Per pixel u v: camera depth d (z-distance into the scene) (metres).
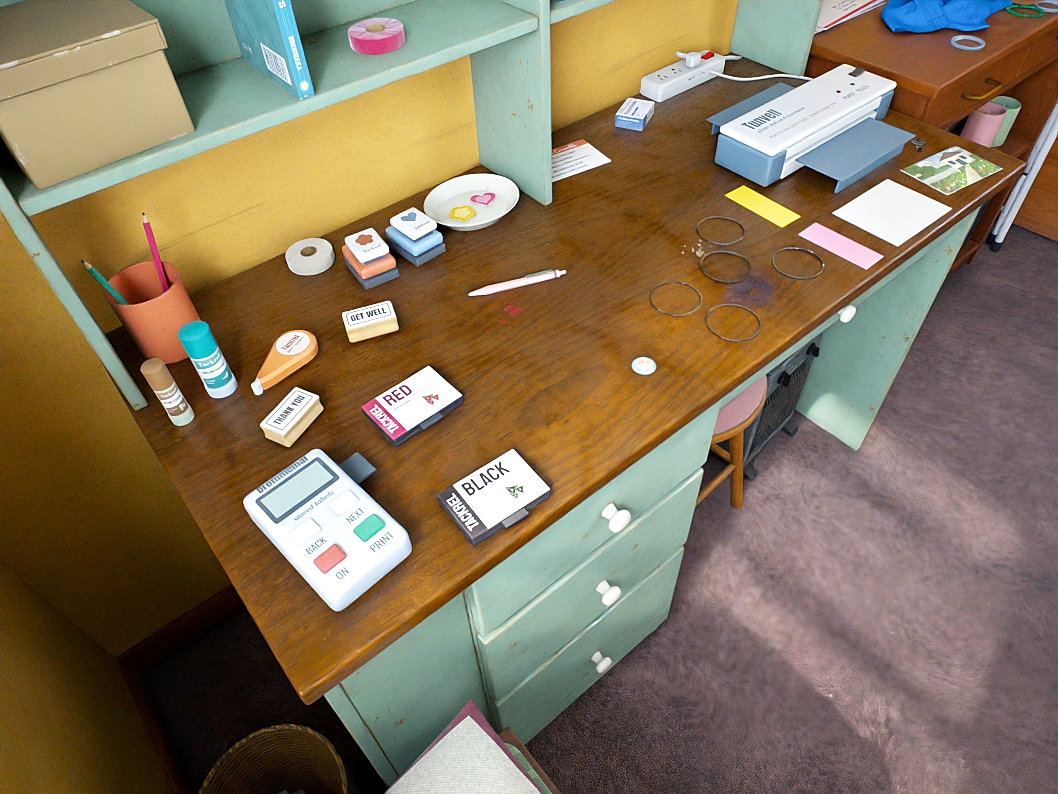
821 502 1.617
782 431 1.756
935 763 1.253
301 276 1.005
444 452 0.788
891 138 1.146
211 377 0.829
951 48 1.336
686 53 1.414
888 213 1.058
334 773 1.158
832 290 0.949
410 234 0.981
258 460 0.789
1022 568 1.494
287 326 0.935
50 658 1.017
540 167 1.059
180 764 1.257
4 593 0.999
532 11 0.904
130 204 0.899
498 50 0.998
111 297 0.851
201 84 0.799
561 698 1.197
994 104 1.753
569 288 0.969
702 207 1.086
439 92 1.098
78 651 1.156
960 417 1.768
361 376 0.870
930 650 1.385
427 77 1.070
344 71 0.810
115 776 0.980
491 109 1.083
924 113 1.304
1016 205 2.067
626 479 0.840
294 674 0.629
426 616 0.681
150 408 0.846
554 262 1.008
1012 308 2.025
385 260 0.972
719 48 1.471
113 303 0.821
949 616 1.429
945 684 1.342
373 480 0.766
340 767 1.001
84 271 0.909
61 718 0.924
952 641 1.396
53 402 0.981
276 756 1.097
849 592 1.470
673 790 1.237
